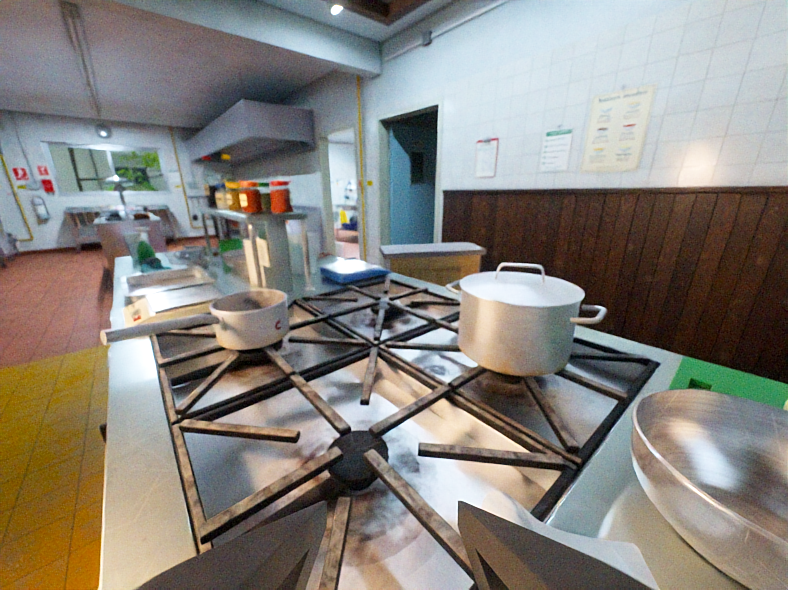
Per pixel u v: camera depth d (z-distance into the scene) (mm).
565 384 659
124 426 479
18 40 3384
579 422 552
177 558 305
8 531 1214
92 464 1510
